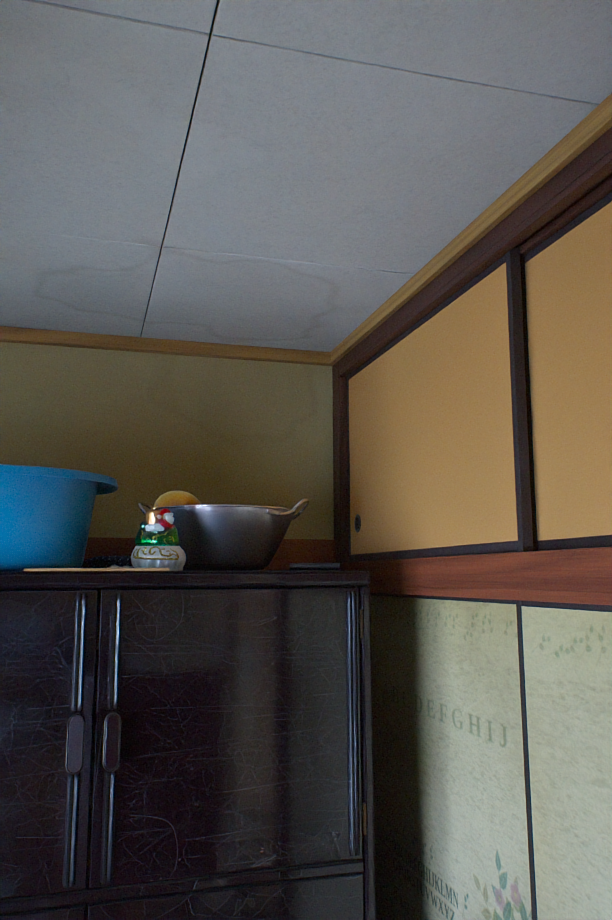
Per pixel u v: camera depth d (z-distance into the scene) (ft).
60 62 3.169
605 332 3.711
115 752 4.388
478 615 4.790
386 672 6.193
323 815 4.734
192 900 4.469
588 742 3.546
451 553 4.910
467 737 4.875
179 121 3.567
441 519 5.073
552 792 3.800
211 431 6.856
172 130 3.638
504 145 3.782
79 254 5.025
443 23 2.958
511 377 4.290
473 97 3.406
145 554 5.016
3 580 4.415
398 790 5.885
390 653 6.127
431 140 3.734
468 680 4.886
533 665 3.989
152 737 4.534
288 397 7.094
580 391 3.879
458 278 4.799
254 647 4.766
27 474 4.641
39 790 4.337
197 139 3.717
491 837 4.560
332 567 5.182
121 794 4.446
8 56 3.136
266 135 3.685
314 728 4.794
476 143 3.762
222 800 4.589
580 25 2.978
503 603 4.513
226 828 4.573
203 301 5.868
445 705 5.180
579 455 3.868
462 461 4.818
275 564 6.766
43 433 6.472
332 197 4.281
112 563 5.829
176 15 2.911
